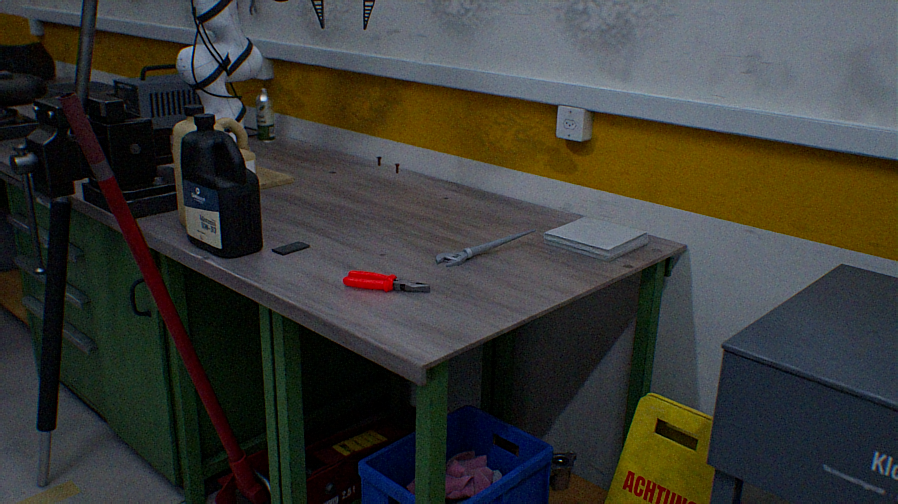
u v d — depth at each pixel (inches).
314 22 110.14
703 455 67.27
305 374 100.81
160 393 87.90
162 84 118.49
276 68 118.68
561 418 95.29
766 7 68.09
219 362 90.89
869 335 53.59
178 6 133.76
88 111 80.50
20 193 106.63
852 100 65.10
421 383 53.99
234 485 89.08
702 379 80.75
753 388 51.43
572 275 69.61
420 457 59.16
